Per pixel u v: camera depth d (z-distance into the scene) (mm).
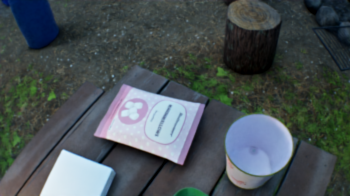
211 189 642
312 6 2155
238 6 1675
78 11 2519
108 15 2406
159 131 692
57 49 2184
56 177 650
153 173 682
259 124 614
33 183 674
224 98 1723
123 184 668
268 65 1807
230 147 641
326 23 2004
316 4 2125
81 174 653
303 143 689
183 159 667
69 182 640
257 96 1711
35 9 1921
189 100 815
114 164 705
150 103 745
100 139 756
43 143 1126
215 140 726
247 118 598
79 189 627
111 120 739
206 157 698
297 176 632
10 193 961
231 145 641
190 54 1991
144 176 678
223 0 2390
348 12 2271
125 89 816
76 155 689
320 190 593
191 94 828
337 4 2356
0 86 1990
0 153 1575
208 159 693
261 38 1562
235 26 1563
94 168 663
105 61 2024
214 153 702
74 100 1265
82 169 662
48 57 2131
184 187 652
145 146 687
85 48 2144
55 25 2250
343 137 1442
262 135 637
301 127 1536
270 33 1543
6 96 1910
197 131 748
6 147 1607
